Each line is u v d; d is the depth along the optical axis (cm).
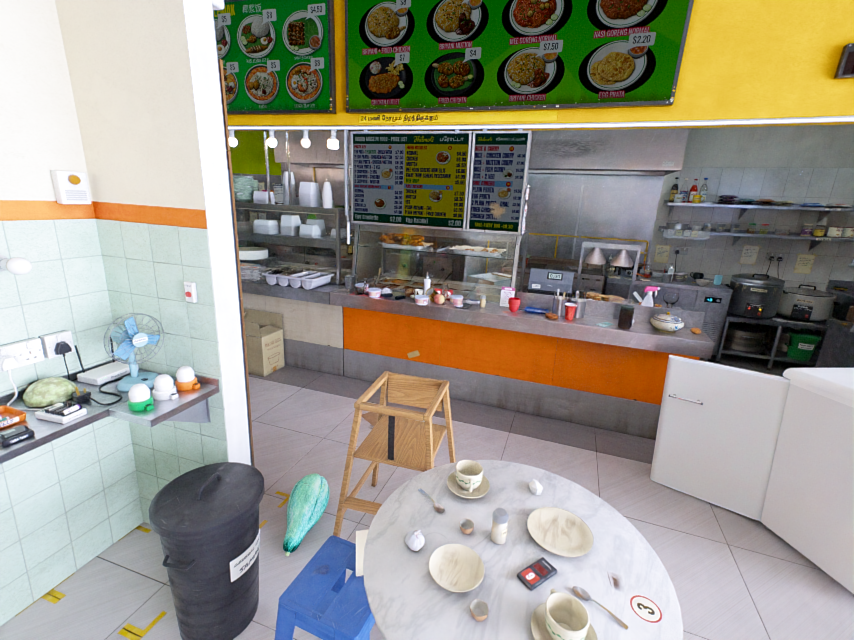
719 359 469.3
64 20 156.4
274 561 195.2
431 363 356.9
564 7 263.9
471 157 319.3
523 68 279.0
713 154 476.1
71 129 164.4
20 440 133.5
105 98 158.9
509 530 121.3
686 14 245.6
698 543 218.1
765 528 231.3
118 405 156.4
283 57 332.9
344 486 192.9
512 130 322.0
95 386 170.0
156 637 162.2
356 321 371.8
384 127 325.3
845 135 437.9
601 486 256.7
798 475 212.3
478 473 138.1
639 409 308.5
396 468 264.1
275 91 342.1
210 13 148.7
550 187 539.2
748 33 243.2
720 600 187.9
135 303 179.6
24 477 164.7
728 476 238.2
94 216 175.4
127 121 158.2
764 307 440.2
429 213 335.8
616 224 524.3
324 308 379.8
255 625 167.2
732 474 236.8
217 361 172.0
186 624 155.0
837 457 195.2
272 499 233.4
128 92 154.8
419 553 112.2
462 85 293.9
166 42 144.5
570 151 439.7
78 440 180.8
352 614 124.7
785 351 468.1
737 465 234.7
